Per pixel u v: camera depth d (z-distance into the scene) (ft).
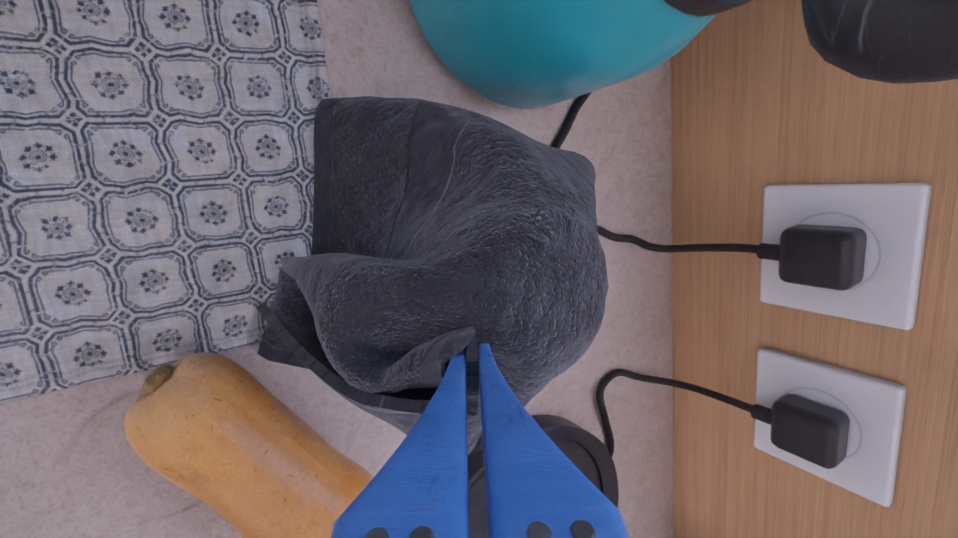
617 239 1.138
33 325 0.592
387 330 0.519
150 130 0.628
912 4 0.299
